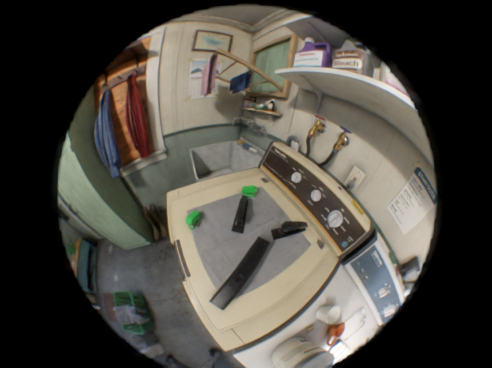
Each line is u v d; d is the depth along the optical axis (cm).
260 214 39.6
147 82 21.2
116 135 30.9
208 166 111.2
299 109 43.6
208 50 23.4
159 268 74.2
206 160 105.2
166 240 102.5
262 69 42.7
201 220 34.6
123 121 29.4
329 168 43.7
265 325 13.1
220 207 39.5
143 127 41.5
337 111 25.9
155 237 95.5
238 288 16.1
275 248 30.6
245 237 32.6
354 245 23.1
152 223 96.3
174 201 38.3
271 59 30.9
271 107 53.8
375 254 14.1
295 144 52.2
